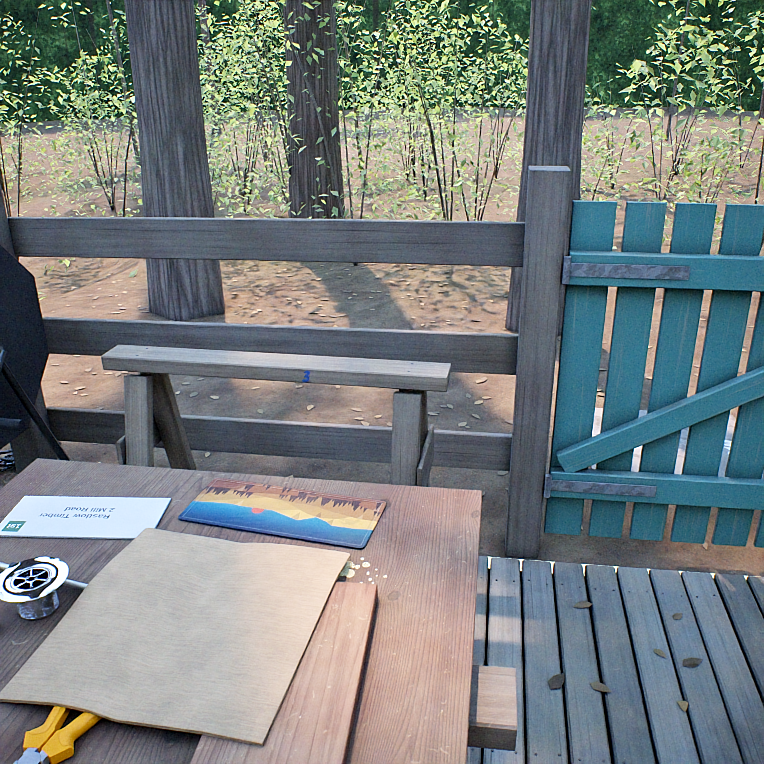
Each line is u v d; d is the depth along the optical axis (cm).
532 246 185.2
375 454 227.9
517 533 219.1
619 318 192.4
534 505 214.4
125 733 70.7
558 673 178.2
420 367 168.7
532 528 217.6
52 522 104.7
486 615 204.7
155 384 188.1
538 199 180.5
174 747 69.2
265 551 96.4
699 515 211.1
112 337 226.7
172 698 72.4
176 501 110.4
